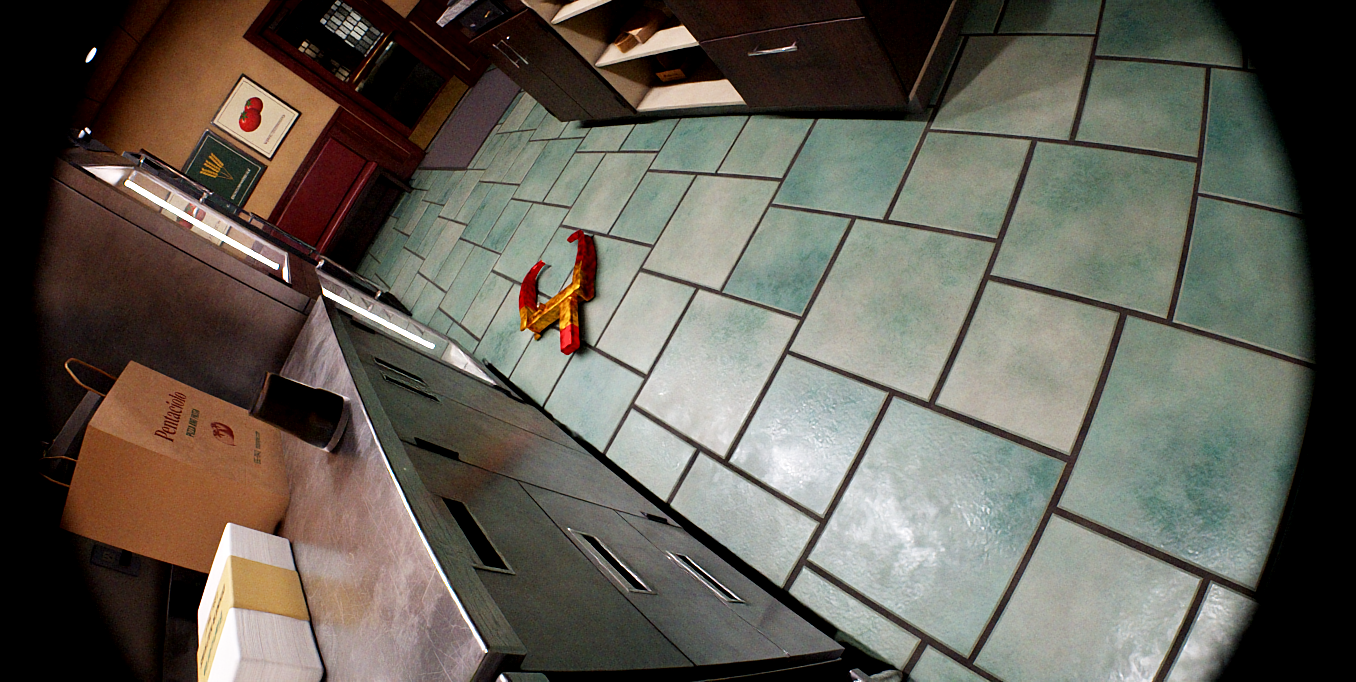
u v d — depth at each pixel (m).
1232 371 0.709
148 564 0.888
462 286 2.896
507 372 2.193
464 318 2.694
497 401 1.418
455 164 4.147
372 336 1.246
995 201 1.176
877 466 1.104
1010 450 0.941
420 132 5.089
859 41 1.214
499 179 3.291
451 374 1.403
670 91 2.149
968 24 1.452
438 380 1.229
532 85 2.493
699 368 1.548
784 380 1.351
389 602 0.424
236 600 0.458
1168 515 0.703
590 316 1.992
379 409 0.684
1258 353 0.684
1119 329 0.888
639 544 0.862
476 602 0.377
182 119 3.546
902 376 1.156
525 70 2.362
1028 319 1.020
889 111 1.504
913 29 1.270
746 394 1.406
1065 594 0.765
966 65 1.395
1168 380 0.788
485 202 3.260
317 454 0.712
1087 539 0.781
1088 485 0.819
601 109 2.390
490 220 3.062
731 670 0.573
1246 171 0.785
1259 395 0.661
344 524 0.551
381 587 0.443
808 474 1.198
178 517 0.618
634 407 1.647
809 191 1.579
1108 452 0.817
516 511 0.699
